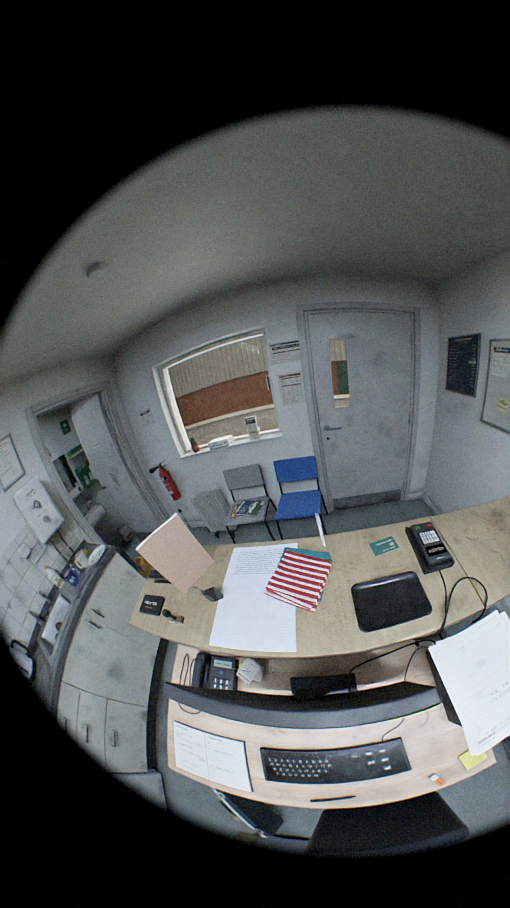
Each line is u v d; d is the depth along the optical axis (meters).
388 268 0.827
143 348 0.799
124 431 1.031
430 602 0.400
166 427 1.277
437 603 0.394
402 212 0.263
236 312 0.937
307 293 0.971
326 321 1.131
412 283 0.985
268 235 0.369
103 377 0.635
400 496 2.227
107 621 0.321
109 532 1.326
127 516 1.397
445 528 0.617
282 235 0.396
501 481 1.017
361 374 1.417
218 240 0.277
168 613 0.290
